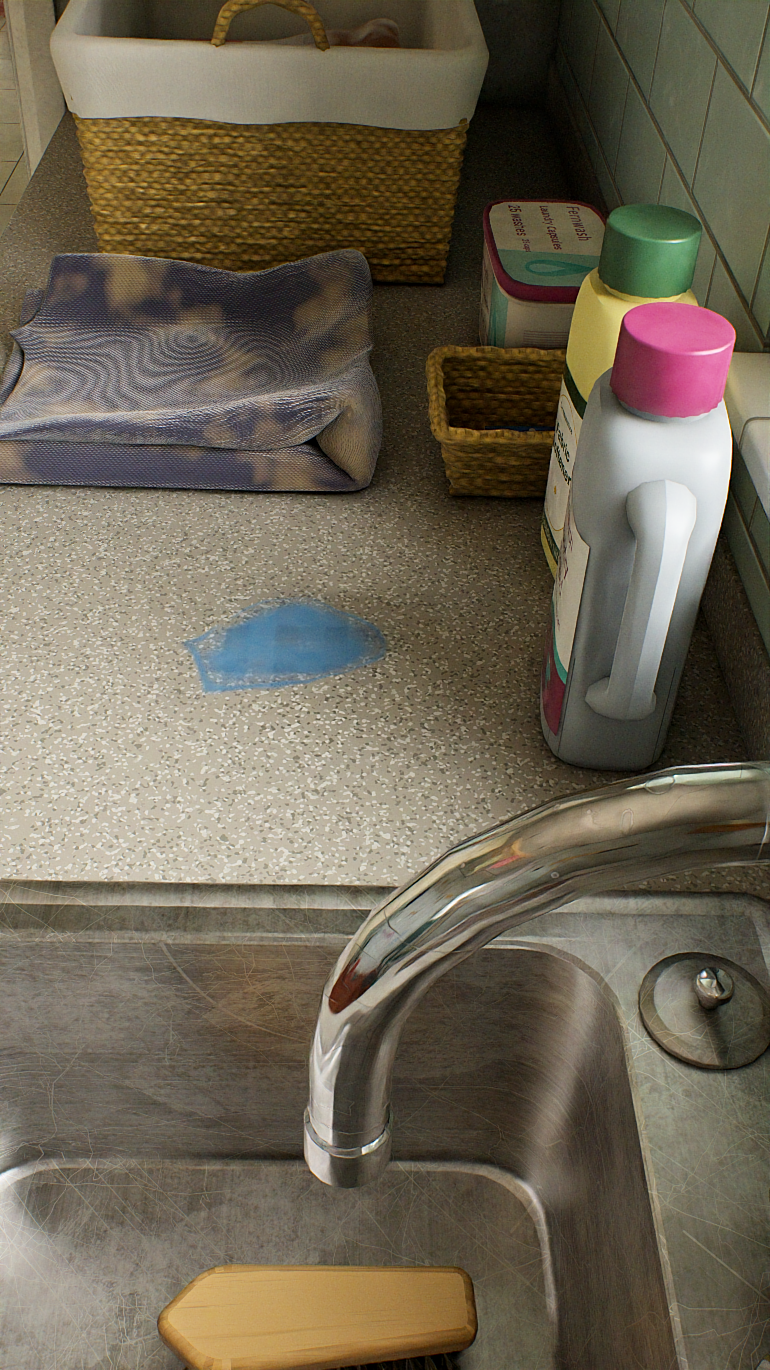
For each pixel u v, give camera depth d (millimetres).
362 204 1227
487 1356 727
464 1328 695
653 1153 603
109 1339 725
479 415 1076
